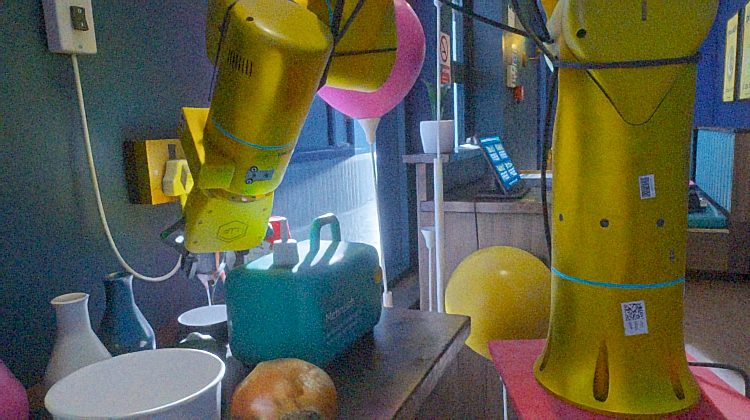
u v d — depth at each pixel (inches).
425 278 57.72
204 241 25.63
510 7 125.34
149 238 30.21
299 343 22.64
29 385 24.19
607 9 17.50
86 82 26.40
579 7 17.71
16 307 23.58
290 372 19.19
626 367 19.56
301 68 19.29
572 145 19.70
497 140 60.97
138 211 29.47
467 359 57.20
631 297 19.24
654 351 19.48
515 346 25.92
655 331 19.42
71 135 25.75
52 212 24.98
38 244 24.41
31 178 24.04
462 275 41.04
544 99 222.09
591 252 19.63
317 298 22.48
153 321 30.61
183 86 32.27
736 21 168.88
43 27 24.37
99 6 26.96
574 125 19.48
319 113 57.13
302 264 24.03
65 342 20.65
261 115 20.32
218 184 22.03
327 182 59.07
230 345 24.45
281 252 24.00
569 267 20.49
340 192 61.89
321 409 18.64
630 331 19.42
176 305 32.19
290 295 22.42
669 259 19.16
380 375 23.65
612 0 17.43
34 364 24.38
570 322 20.72
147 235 30.07
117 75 28.02
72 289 25.99
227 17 21.14
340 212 62.02
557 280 21.31
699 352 105.03
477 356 56.66
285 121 20.89
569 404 20.38
